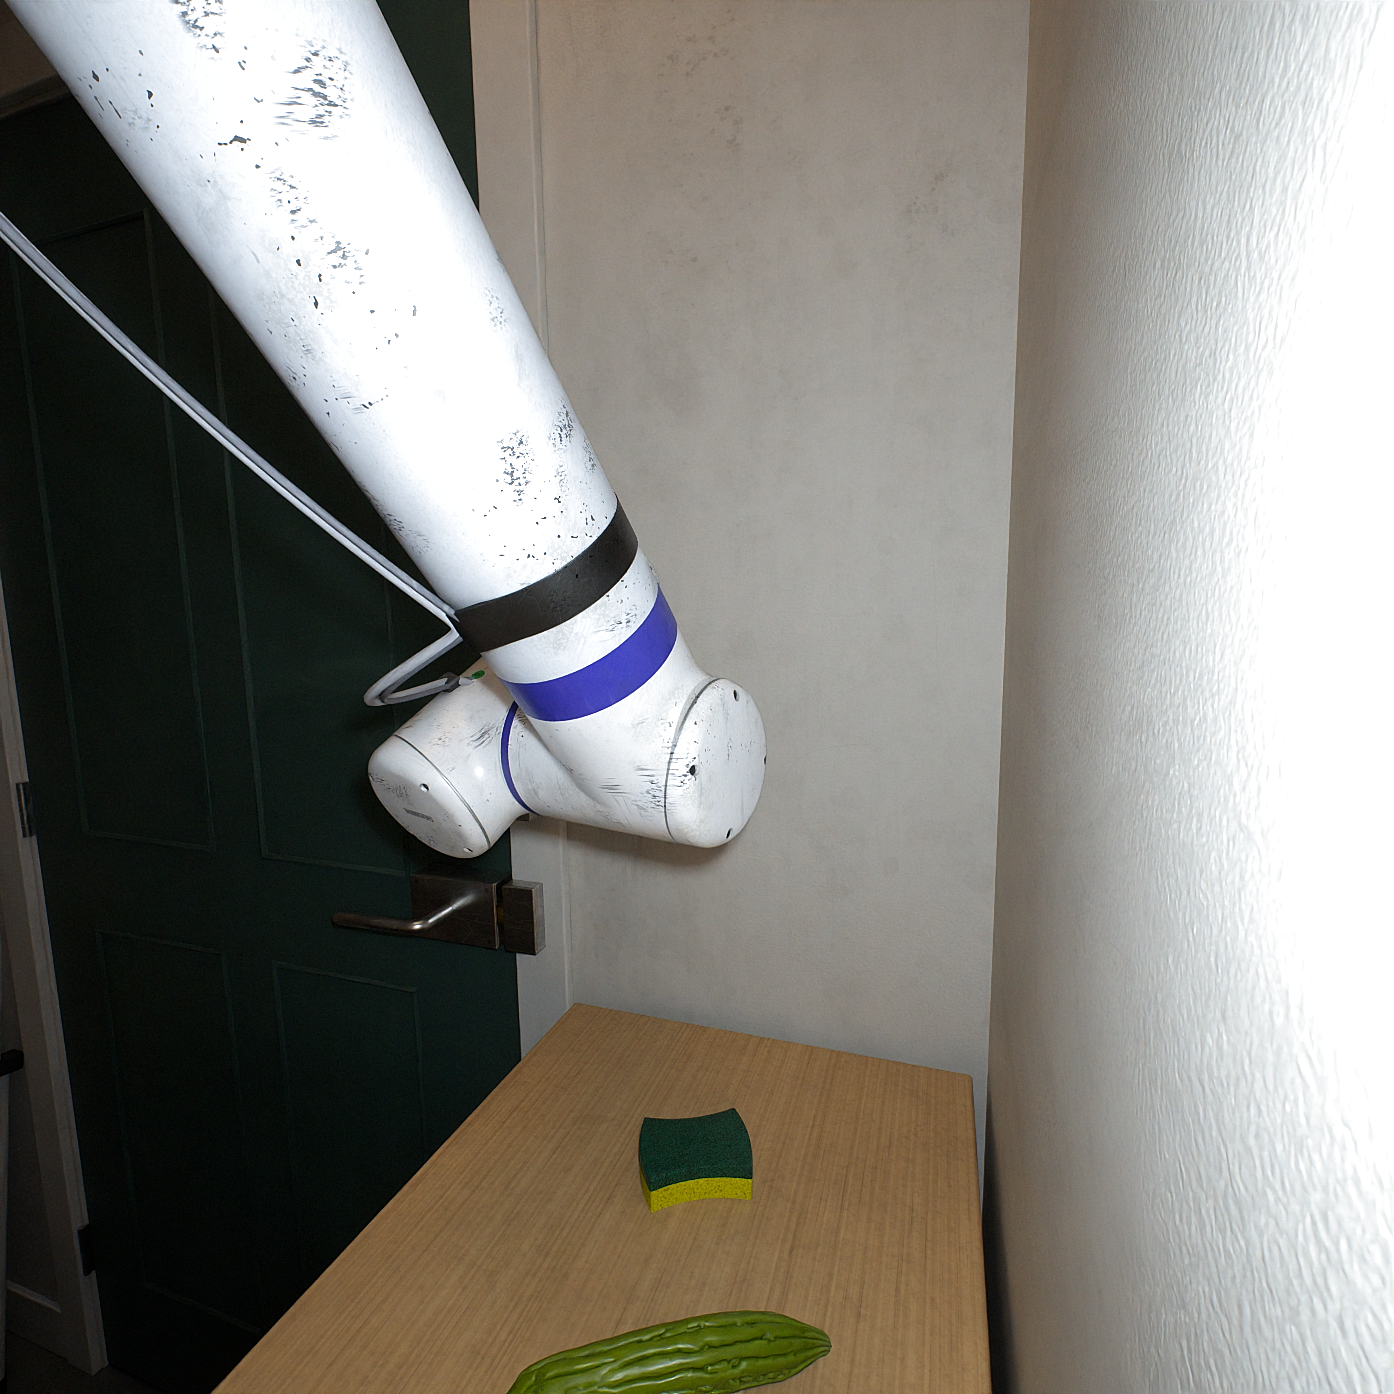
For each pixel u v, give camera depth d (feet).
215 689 3.273
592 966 2.786
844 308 2.191
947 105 2.035
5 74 3.127
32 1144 4.215
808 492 2.294
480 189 2.473
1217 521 0.497
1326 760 0.349
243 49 0.651
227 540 3.136
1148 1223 0.606
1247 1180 0.421
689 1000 2.665
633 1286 1.584
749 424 2.328
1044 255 1.483
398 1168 3.273
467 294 0.831
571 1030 2.560
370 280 0.769
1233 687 0.462
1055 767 1.156
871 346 2.179
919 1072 2.300
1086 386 0.987
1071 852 0.998
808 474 2.287
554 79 2.396
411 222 0.771
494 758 1.480
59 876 3.823
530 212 2.424
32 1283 4.407
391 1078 3.218
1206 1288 0.478
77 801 3.695
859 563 2.270
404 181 0.758
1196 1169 0.501
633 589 1.116
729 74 2.215
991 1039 2.226
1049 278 1.396
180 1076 3.701
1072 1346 0.898
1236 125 0.484
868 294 2.164
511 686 1.171
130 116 0.677
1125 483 0.756
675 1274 1.611
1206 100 0.543
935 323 2.114
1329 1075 0.338
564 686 1.126
